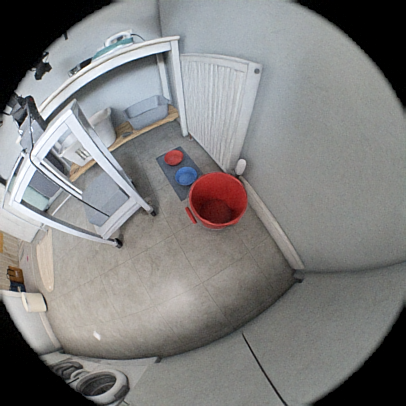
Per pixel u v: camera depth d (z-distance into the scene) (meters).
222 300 0.624
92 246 0.722
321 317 0.207
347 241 0.265
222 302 0.619
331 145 0.222
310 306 0.302
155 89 0.836
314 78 0.135
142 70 0.599
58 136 0.145
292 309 0.370
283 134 0.366
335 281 0.294
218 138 0.622
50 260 0.609
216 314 0.591
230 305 0.611
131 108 0.818
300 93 0.208
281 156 0.433
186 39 0.306
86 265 0.662
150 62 0.563
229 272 0.686
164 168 0.948
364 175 0.152
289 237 0.615
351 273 0.239
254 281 0.660
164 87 0.817
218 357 0.304
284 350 0.186
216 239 0.759
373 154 0.100
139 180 0.917
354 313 0.096
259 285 0.649
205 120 0.611
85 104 0.532
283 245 0.671
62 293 0.517
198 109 0.608
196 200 0.698
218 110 0.471
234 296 0.631
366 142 0.108
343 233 0.280
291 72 0.176
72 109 0.145
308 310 0.291
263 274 0.673
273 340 0.266
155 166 0.962
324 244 0.387
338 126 0.169
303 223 0.478
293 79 0.191
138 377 0.193
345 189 0.233
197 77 0.414
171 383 0.165
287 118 0.310
